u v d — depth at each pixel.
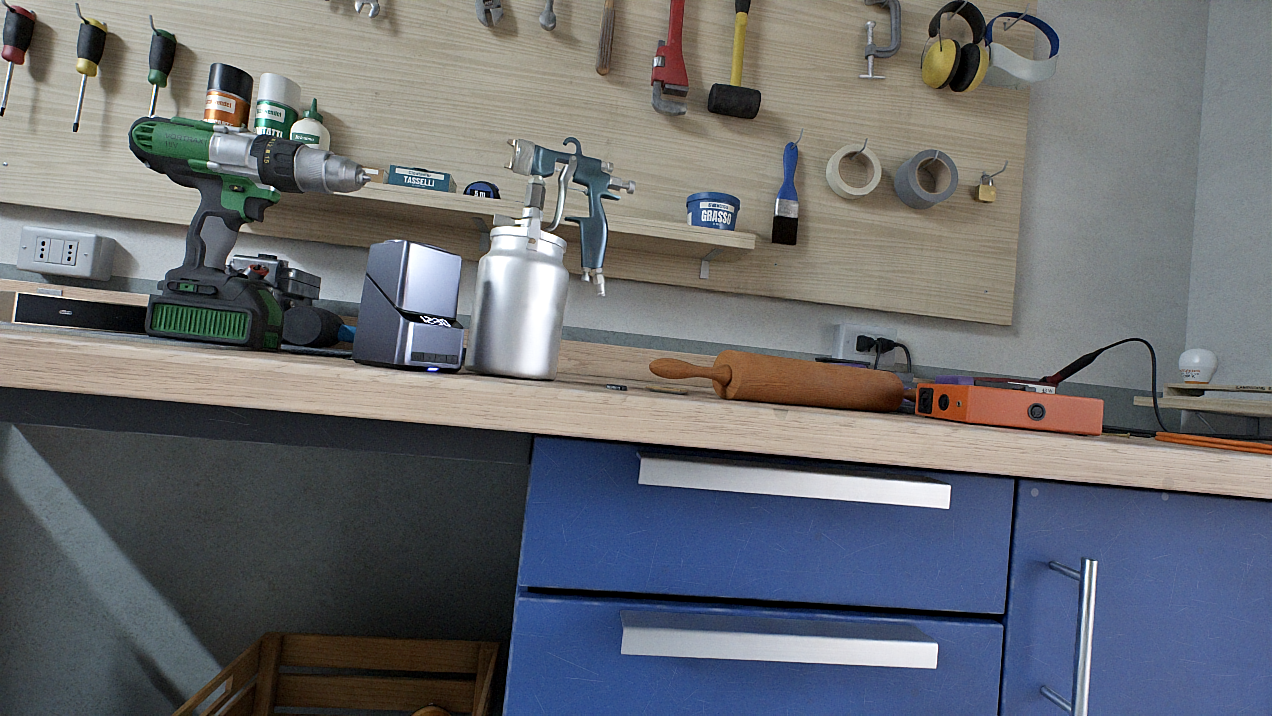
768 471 0.498
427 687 0.961
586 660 0.509
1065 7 1.306
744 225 1.167
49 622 1.027
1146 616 0.577
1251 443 0.620
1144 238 1.316
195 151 0.545
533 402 0.450
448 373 0.506
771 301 1.205
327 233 1.069
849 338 1.178
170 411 0.482
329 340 0.896
